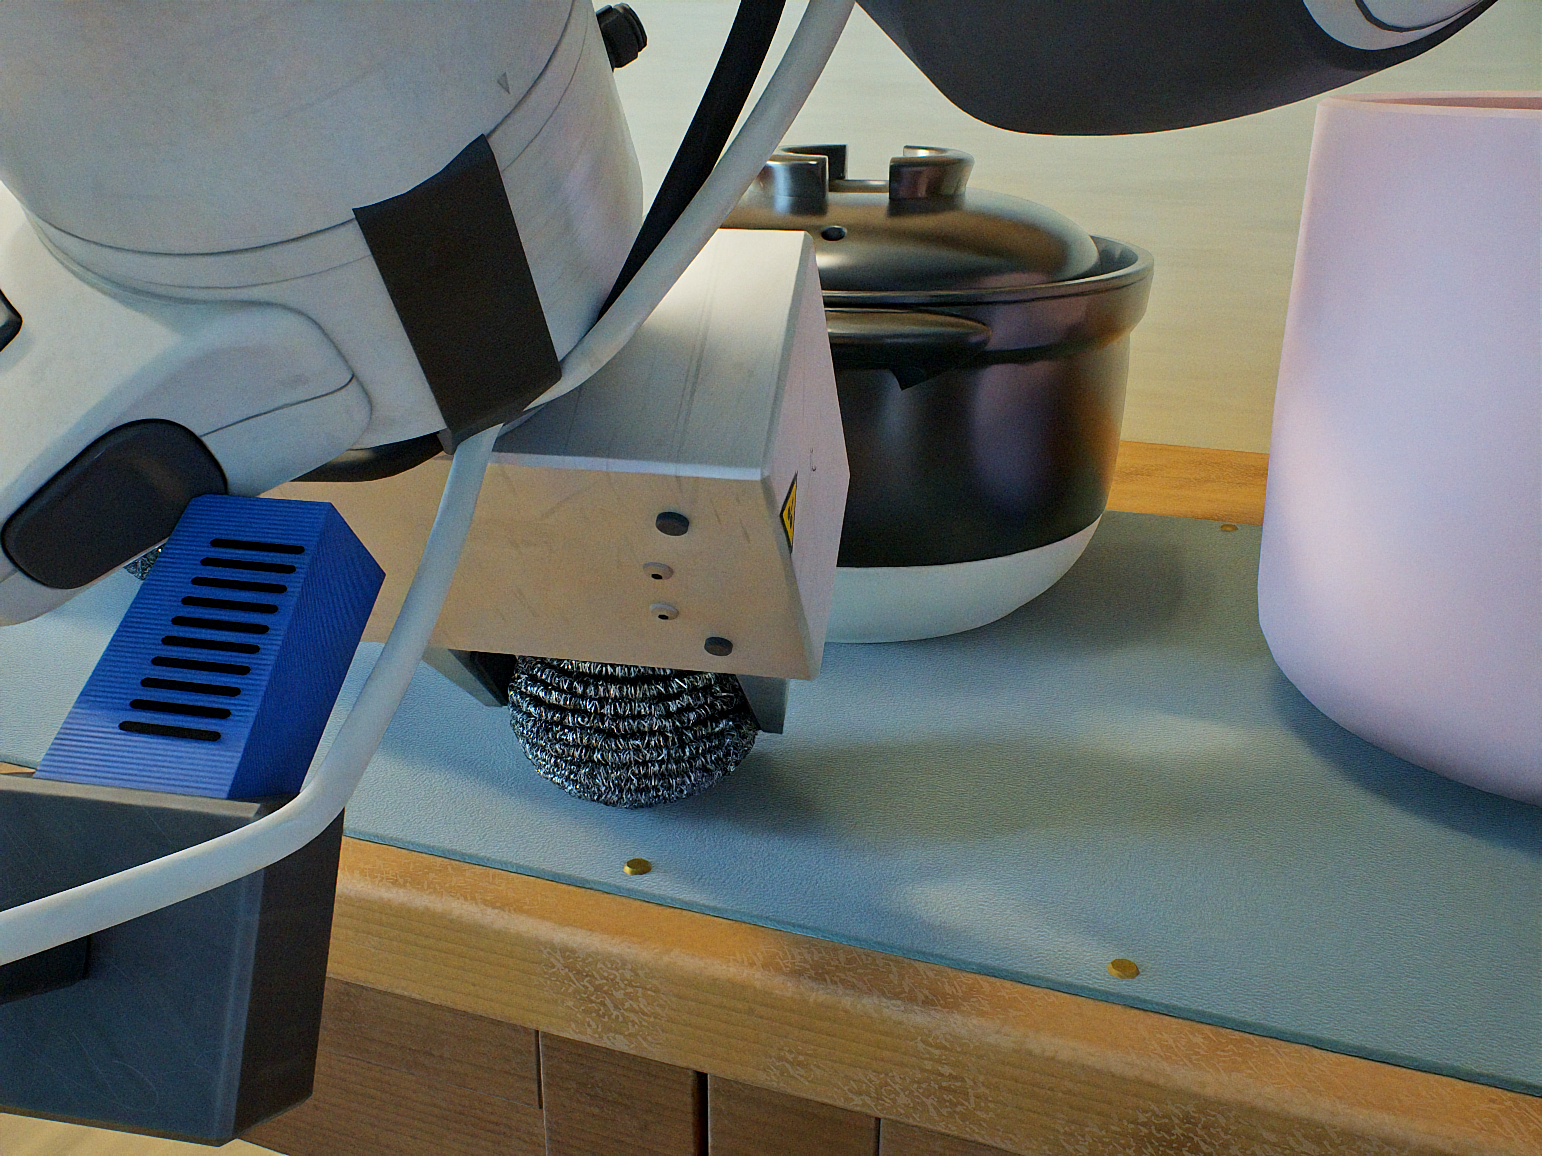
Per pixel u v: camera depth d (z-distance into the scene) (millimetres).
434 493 268
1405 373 378
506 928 369
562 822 407
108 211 182
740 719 399
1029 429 487
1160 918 364
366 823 406
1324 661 422
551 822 407
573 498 261
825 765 440
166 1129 178
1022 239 493
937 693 489
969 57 138
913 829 404
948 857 390
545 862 387
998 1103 332
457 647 332
